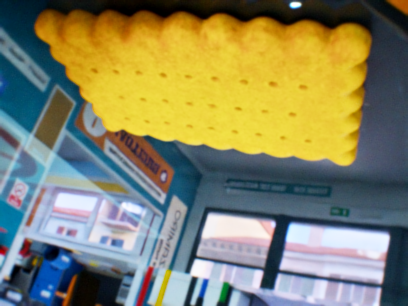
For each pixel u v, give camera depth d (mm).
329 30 84
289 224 219
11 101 183
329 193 176
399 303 285
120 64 105
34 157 237
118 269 7710
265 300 6415
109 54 102
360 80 88
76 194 277
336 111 98
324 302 3445
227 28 88
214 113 113
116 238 362
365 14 92
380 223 188
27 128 205
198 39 91
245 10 102
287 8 98
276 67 90
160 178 212
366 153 142
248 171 178
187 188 214
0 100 185
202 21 92
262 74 94
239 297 6333
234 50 90
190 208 239
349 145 110
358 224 196
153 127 129
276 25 86
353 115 101
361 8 91
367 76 109
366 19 93
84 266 8496
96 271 8379
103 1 112
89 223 339
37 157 235
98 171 229
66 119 183
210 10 105
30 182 285
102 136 188
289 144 116
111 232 348
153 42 95
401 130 125
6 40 141
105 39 98
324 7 94
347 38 80
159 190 228
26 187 300
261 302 6468
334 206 185
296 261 276
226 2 101
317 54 84
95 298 99
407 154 135
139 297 2158
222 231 261
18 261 8608
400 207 169
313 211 196
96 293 100
